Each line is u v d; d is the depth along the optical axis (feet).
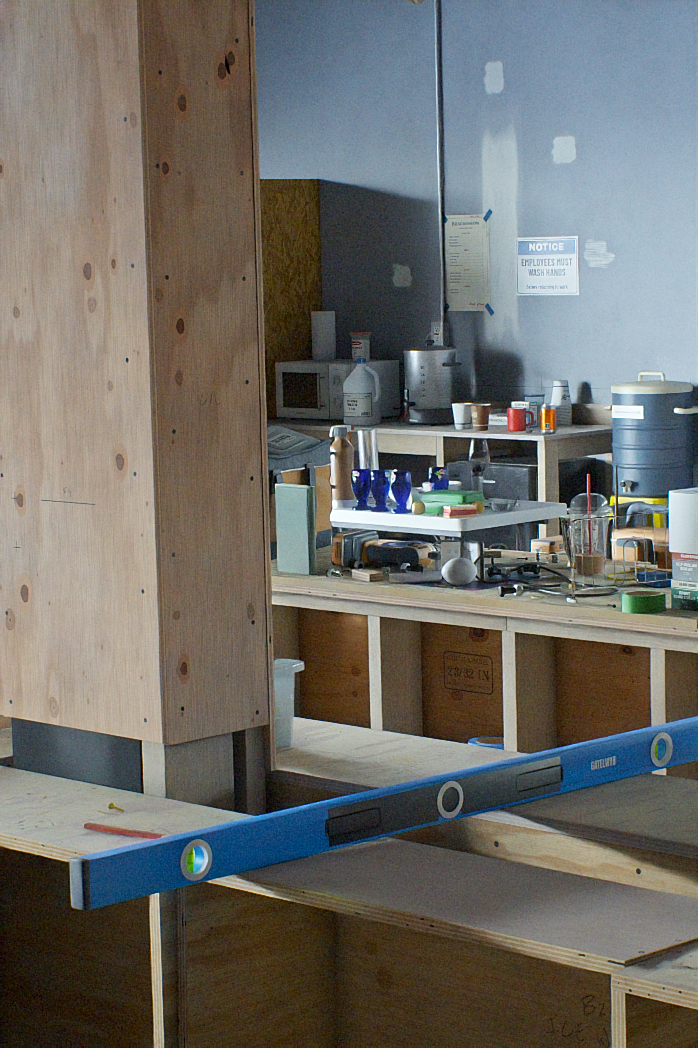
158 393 11.451
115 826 10.945
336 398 37.900
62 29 11.587
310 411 38.396
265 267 38.975
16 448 12.119
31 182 11.847
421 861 10.278
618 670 18.163
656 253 35.321
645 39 35.098
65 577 11.958
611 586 18.000
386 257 38.878
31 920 12.304
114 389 11.581
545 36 36.312
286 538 19.890
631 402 34.212
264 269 38.962
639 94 35.260
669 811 11.060
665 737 11.936
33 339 11.950
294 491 19.759
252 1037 10.622
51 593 12.042
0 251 12.057
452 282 37.987
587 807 11.176
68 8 11.544
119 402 11.566
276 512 19.957
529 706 18.370
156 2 11.307
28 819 11.220
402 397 38.124
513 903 9.566
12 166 11.932
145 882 9.758
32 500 12.073
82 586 11.877
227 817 11.157
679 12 34.659
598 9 35.610
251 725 11.995
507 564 19.803
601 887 9.812
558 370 36.741
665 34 34.856
